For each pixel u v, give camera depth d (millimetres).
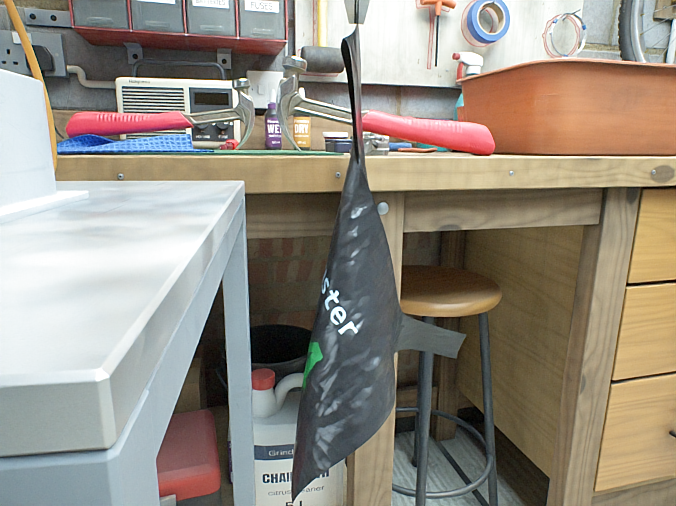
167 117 837
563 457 907
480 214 729
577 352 857
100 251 169
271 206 639
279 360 1227
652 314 859
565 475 904
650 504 1015
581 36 1353
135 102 955
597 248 800
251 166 586
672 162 762
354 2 486
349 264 533
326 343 532
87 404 81
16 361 84
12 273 140
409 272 1102
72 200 304
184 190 392
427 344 660
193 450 833
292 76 634
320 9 1061
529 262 1057
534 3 1250
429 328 646
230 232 338
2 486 82
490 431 1068
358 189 536
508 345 1150
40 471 82
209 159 571
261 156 588
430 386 928
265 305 1282
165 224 227
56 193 296
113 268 146
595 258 806
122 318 105
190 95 972
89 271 143
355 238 537
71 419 81
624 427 907
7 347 89
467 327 1335
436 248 1383
